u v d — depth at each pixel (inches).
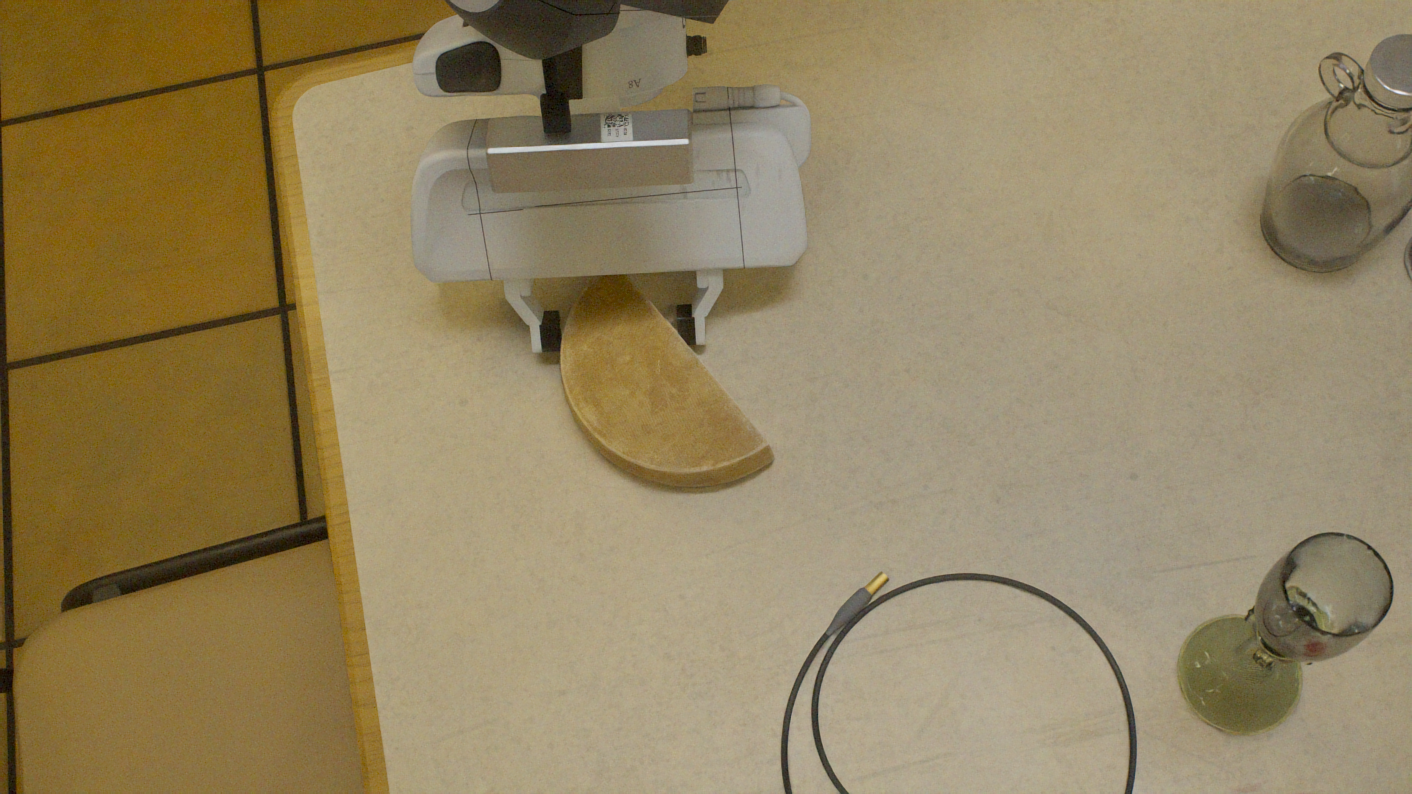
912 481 32.79
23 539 65.89
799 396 33.67
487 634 32.36
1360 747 30.15
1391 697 30.44
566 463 33.56
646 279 34.96
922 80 36.21
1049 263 34.30
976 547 32.17
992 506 32.45
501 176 28.07
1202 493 32.19
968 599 31.80
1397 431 32.32
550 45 24.89
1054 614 31.55
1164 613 31.38
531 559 32.85
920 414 33.30
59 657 45.46
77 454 67.09
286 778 43.67
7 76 74.41
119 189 71.66
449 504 33.44
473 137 31.58
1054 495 32.43
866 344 33.97
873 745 30.92
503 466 33.65
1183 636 31.18
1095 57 36.05
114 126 72.91
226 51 73.88
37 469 66.99
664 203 31.82
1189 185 34.70
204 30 74.42
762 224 32.04
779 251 32.30
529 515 33.21
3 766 62.47
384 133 36.88
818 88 36.36
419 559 33.06
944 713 31.03
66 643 45.60
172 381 67.95
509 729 31.62
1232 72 35.62
